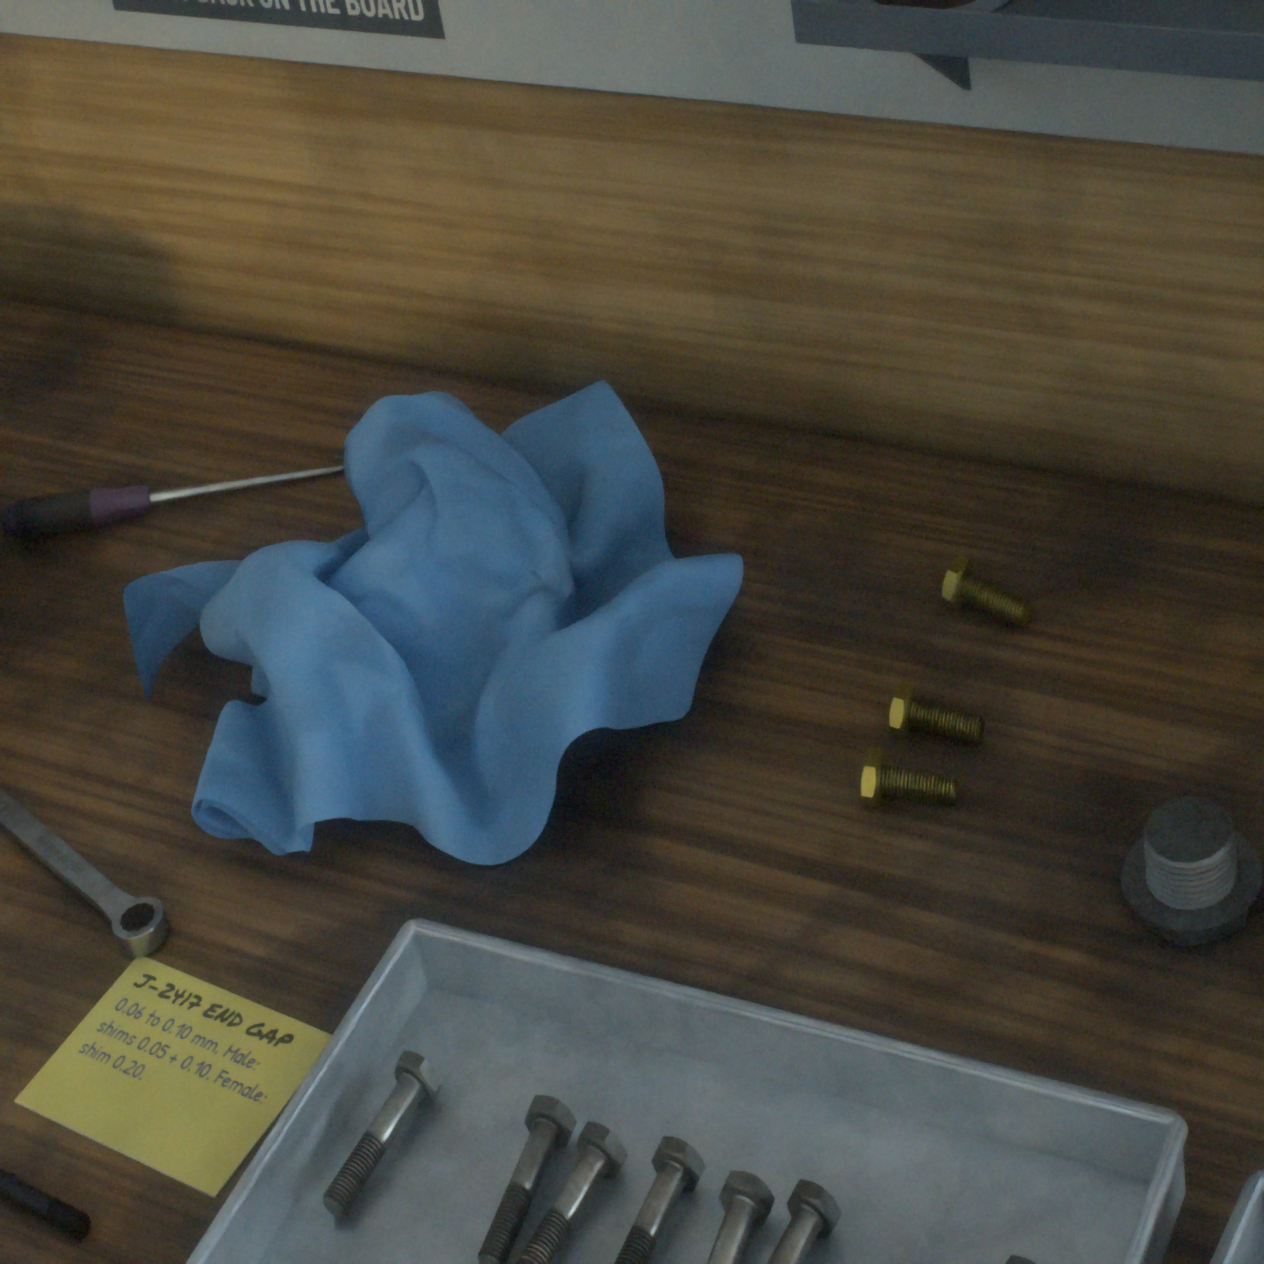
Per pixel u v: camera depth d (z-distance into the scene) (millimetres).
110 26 1268
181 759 1111
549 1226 863
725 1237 843
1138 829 966
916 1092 875
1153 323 1090
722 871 994
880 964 942
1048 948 931
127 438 1311
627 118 1177
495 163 1231
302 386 1315
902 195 1122
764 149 1147
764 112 1137
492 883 1015
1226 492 1115
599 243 1223
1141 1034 894
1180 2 924
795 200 1152
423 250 1284
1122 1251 825
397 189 1272
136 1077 973
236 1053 972
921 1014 920
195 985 1004
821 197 1144
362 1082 941
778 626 1097
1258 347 1070
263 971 1004
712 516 1164
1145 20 919
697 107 1154
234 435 1293
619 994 923
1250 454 1099
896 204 1126
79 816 1096
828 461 1177
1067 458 1149
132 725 1135
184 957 1019
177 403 1327
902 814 998
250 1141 938
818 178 1140
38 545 1255
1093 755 1001
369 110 1254
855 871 980
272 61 1271
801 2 955
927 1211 852
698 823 1017
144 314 1415
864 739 1034
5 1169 953
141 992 1007
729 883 989
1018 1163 859
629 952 972
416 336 1317
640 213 1201
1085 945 929
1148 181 1057
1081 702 1024
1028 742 1013
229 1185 926
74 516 1247
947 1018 917
